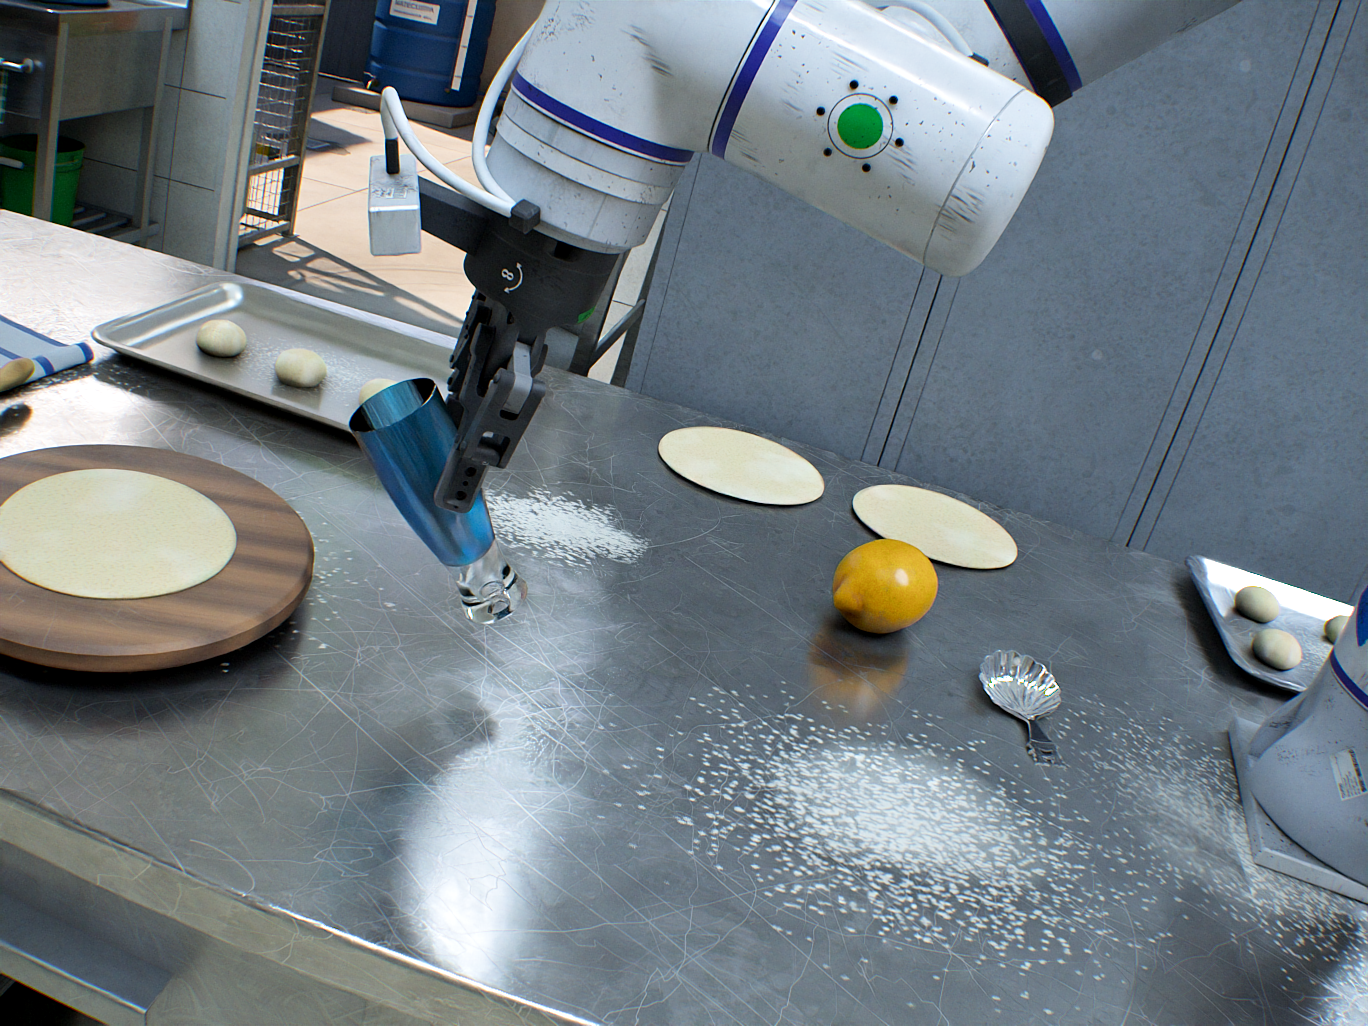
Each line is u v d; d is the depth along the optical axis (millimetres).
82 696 636
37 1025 1079
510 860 617
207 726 645
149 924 585
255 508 807
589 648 822
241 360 1110
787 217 1247
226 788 606
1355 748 759
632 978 564
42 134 2926
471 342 636
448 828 627
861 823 719
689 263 1286
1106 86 1130
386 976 543
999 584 1088
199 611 683
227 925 553
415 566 861
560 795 675
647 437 1194
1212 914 712
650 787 702
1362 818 745
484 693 745
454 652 776
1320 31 1063
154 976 592
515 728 721
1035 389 1266
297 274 3992
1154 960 660
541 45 549
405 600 817
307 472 948
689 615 897
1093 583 1146
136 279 1250
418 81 7242
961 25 625
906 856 700
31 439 878
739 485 1129
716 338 1313
